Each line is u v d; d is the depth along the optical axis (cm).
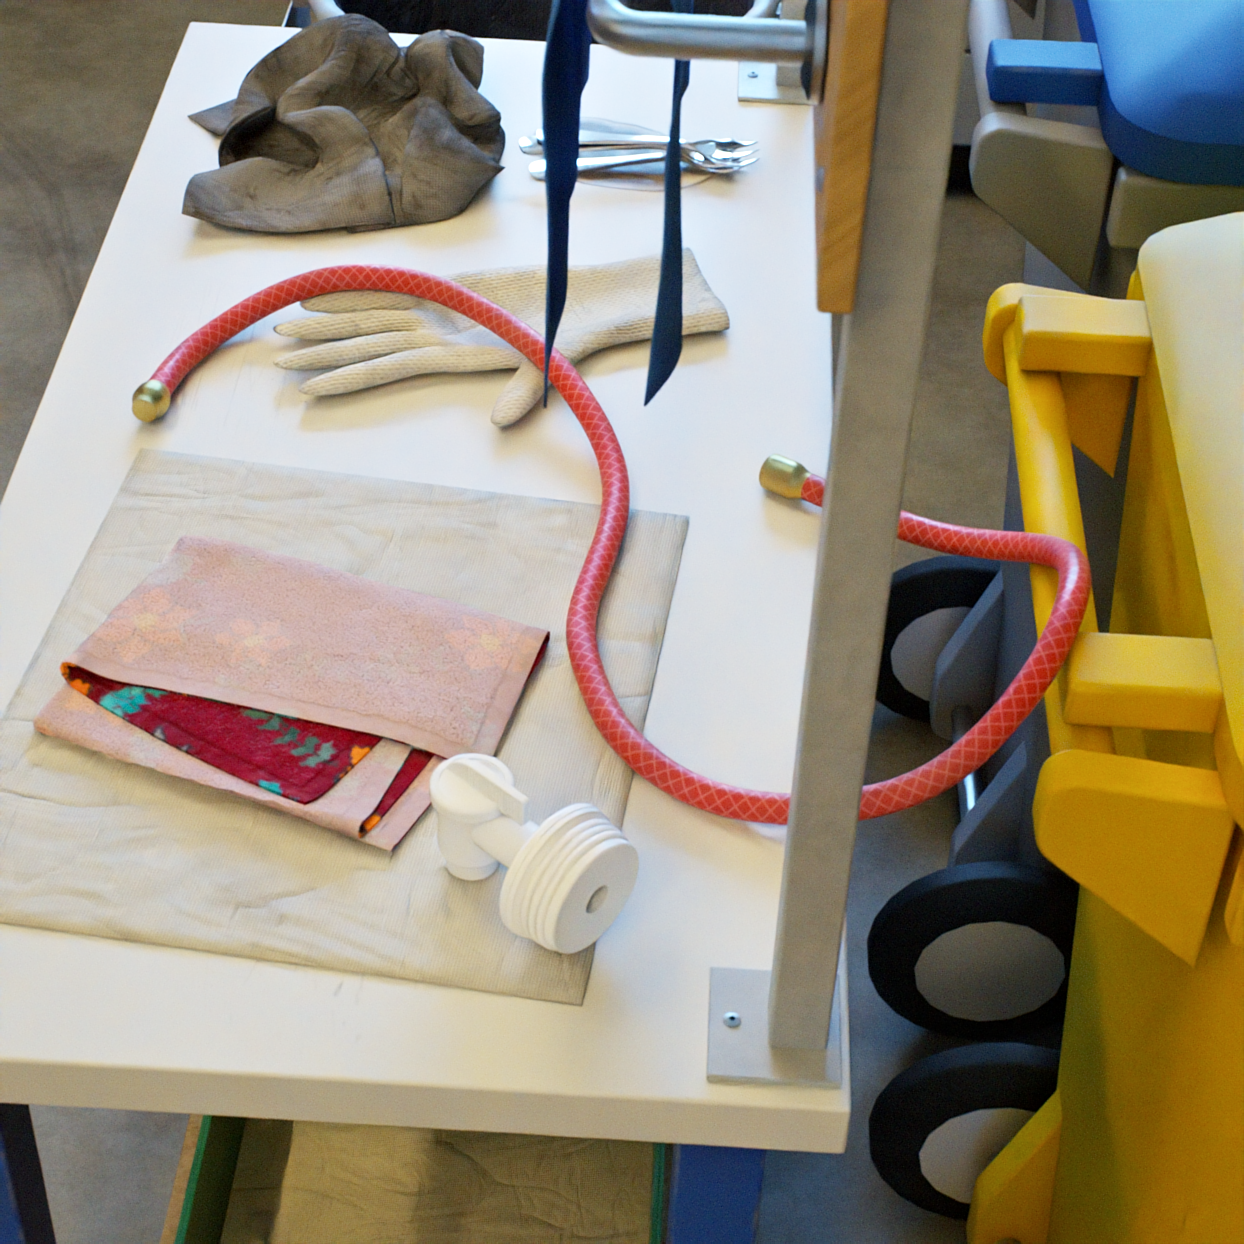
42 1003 102.3
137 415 132.1
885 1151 186.8
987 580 223.9
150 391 131.9
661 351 92.2
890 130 72.8
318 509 127.6
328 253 146.5
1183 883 110.9
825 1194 194.9
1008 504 209.7
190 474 129.5
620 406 135.7
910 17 70.4
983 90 156.9
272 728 113.8
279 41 166.2
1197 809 107.7
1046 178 152.5
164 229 147.9
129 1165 194.9
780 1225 192.5
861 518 82.6
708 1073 100.1
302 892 107.3
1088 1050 156.4
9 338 280.7
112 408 134.0
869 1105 201.7
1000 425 274.2
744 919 107.1
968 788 214.5
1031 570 121.3
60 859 108.3
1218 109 146.0
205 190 148.4
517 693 116.5
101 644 116.6
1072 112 169.5
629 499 127.6
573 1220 167.7
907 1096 182.9
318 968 104.2
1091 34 157.4
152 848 109.0
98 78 326.9
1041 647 109.7
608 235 149.0
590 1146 172.3
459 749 113.4
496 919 106.4
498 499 128.8
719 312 140.5
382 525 126.8
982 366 282.9
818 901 95.3
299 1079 99.9
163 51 333.1
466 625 118.6
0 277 290.1
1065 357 130.9
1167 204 149.1
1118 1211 142.8
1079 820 108.6
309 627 118.4
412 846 109.6
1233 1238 129.1
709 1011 102.6
